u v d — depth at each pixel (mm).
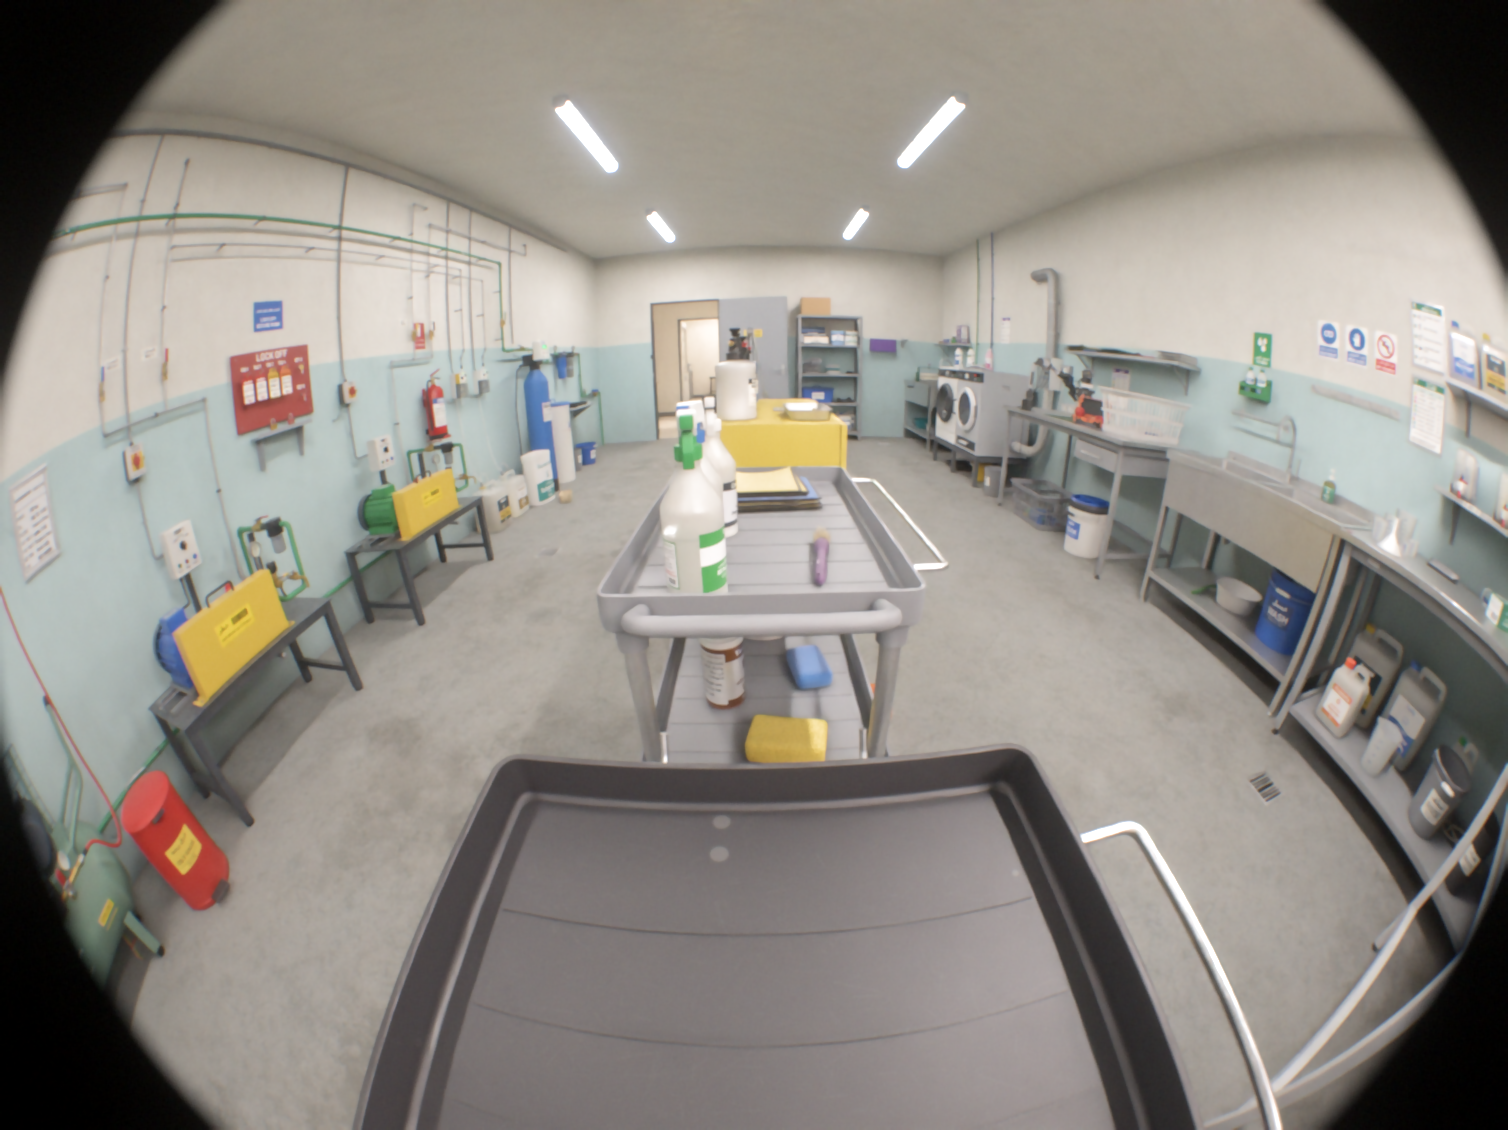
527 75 1410
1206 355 2096
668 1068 172
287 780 1130
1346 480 1187
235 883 653
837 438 1440
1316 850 706
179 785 782
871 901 283
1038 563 2906
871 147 2741
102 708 439
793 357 6889
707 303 9383
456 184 2511
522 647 2100
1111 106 1397
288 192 1095
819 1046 188
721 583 680
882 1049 182
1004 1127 117
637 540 832
